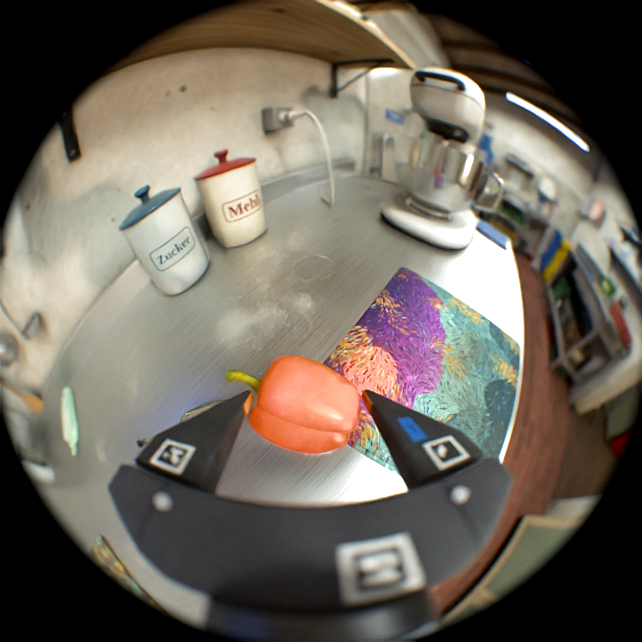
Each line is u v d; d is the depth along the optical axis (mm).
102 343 223
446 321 234
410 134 806
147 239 182
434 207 297
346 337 226
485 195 732
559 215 1029
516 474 533
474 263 313
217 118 212
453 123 134
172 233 209
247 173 246
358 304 254
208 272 304
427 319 236
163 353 216
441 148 180
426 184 252
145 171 183
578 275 624
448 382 187
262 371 206
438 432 80
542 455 517
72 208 86
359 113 459
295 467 149
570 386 717
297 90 262
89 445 107
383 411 110
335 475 144
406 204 358
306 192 498
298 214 407
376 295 262
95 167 85
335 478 142
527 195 1366
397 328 230
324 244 331
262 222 343
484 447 136
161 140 163
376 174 819
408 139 208
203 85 122
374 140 625
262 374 204
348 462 151
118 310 262
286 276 287
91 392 163
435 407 173
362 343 221
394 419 100
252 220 317
